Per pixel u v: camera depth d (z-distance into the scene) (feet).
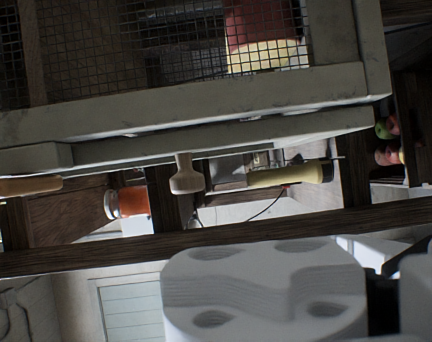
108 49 1.167
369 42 0.671
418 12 1.898
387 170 3.935
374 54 0.672
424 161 2.666
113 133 0.709
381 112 3.914
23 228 2.128
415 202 1.940
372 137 3.940
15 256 1.985
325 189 2.440
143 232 6.370
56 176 0.811
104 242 2.013
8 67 1.691
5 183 0.616
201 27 1.921
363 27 0.670
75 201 3.129
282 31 1.060
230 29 1.118
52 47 0.749
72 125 0.686
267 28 1.056
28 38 0.694
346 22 0.683
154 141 0.770
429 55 2.896
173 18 2.066
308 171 2.200
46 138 0.688
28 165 0.690
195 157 1.682
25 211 2.141
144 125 0.685
